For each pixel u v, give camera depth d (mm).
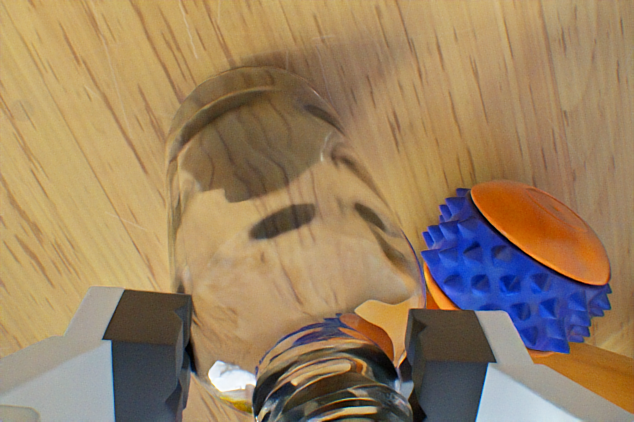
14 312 181
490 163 186
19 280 177
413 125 177
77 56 153
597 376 193
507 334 101
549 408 85
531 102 180
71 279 180
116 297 102
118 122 162
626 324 226
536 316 156
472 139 182
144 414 96
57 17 148
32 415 74
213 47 158
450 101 175
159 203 174
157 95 161
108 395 93
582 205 199
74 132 161
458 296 162
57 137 161
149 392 95
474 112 178
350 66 166
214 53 159
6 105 155
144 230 177
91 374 89
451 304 163
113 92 159
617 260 211
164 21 153
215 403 208
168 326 96
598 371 197
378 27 163
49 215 170
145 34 154
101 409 92
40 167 164
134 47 155
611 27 174
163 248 180
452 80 173
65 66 154
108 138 164
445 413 97
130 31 153
